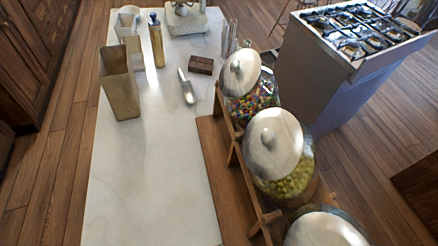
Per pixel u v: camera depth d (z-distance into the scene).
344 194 1.550
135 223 0.431
